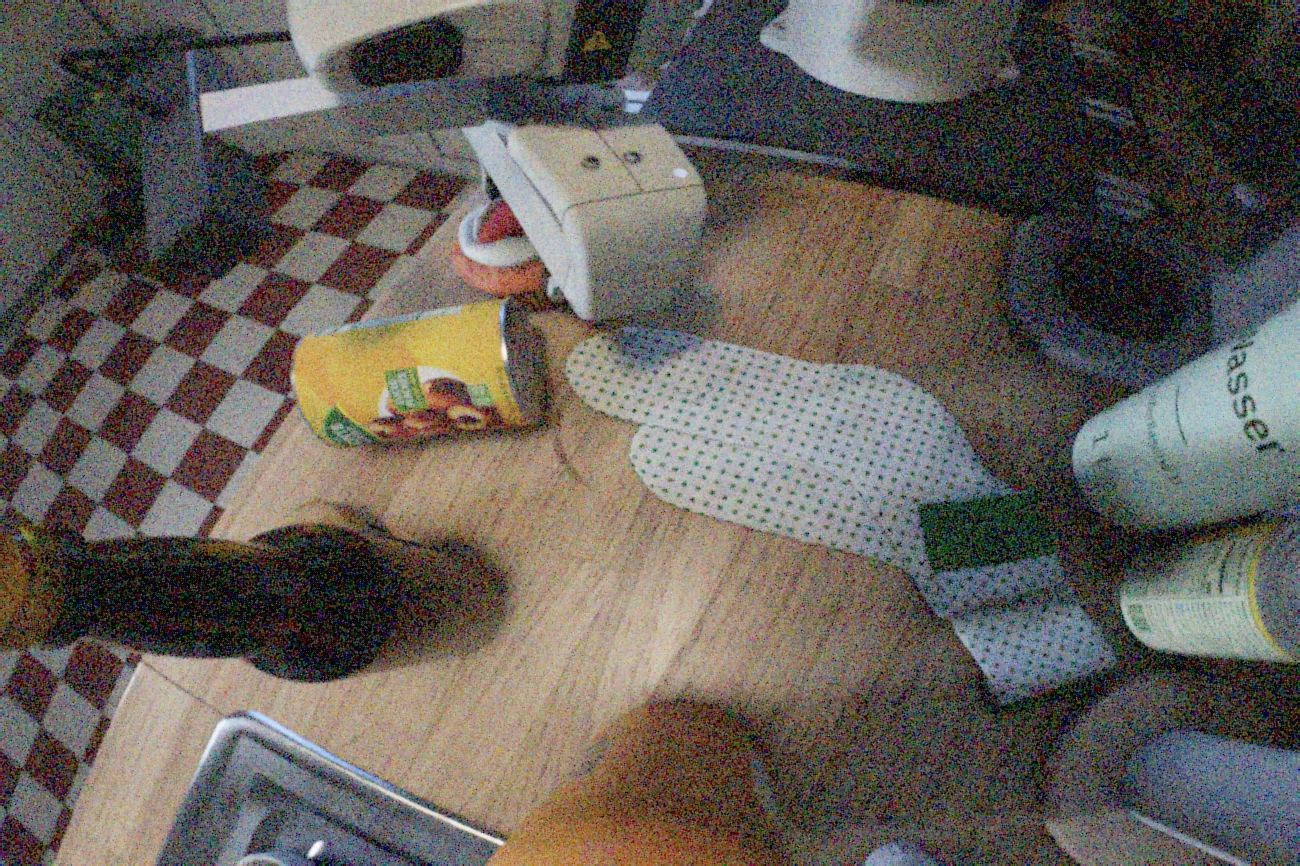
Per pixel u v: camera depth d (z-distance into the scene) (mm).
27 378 1415
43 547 85
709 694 276
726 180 393
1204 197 387
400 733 270
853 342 344
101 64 1156
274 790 255
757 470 315
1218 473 194
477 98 200
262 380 1368
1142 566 271
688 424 323
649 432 325
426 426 283
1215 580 213
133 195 1378
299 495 319
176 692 276
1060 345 319
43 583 82
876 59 348
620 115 213
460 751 267
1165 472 220
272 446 331
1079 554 294
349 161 1648
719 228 377
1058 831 229
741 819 140
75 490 1273
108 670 1100
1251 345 174
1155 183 387
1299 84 327
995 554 289
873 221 377
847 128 364
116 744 263
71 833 238
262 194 170
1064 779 239
